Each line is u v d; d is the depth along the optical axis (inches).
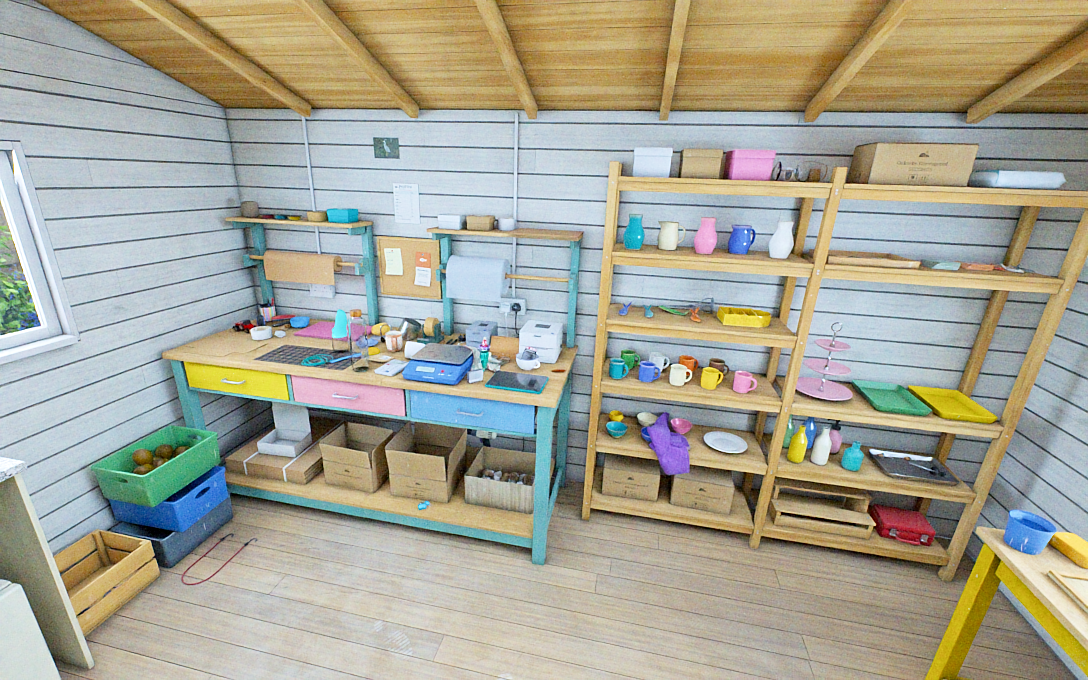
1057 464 80.30
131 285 89.96
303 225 110.94
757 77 74.43
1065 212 80.12
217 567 88.72
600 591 86.31
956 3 55.37
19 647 60.81
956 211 83.30
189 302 102.25
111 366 87.91
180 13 71.12
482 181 98.97
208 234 105.01
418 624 78.83
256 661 72.05
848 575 91.71
